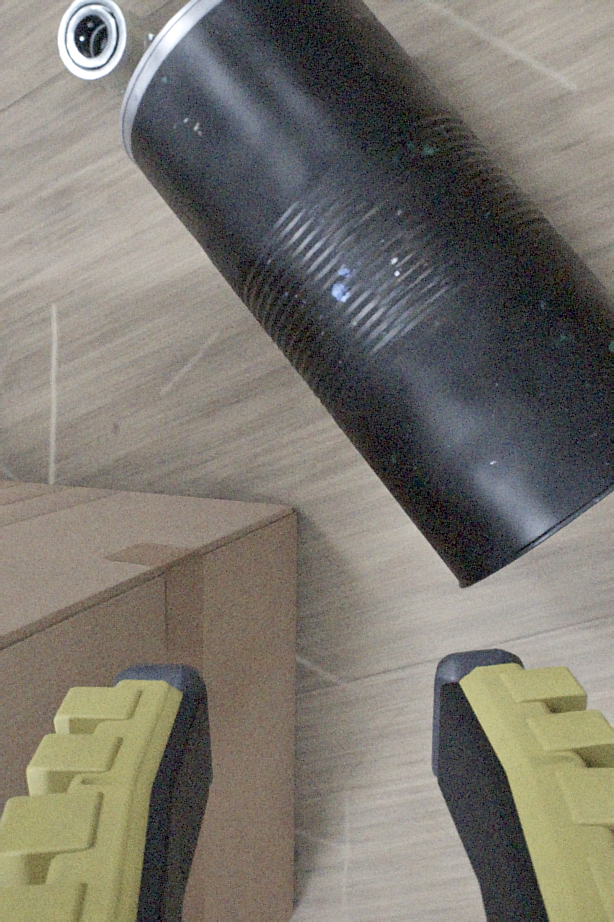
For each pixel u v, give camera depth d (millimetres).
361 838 412
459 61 351
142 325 419
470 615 379
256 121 278
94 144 415
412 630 389
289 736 408
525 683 128
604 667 361
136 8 399
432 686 389
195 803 126
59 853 100
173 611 302
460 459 269
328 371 291
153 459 426
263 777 384
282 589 390
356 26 289
